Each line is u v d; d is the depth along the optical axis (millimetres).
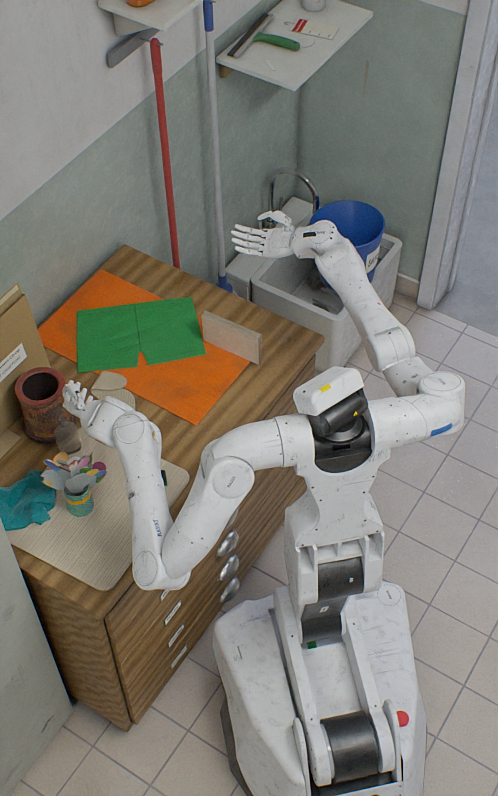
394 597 2808
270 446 1955
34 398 2573
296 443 1958
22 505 2403
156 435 2201
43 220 2652
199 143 3185
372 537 2282
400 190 3702
